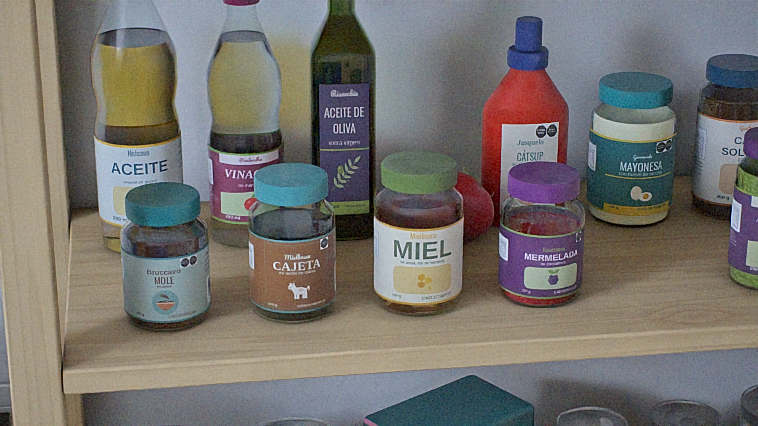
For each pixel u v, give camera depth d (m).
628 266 1.489
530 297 1.397
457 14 1.624
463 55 1.640
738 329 1.373
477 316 1.389
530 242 1.380
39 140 1.224
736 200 1.428
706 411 1.716
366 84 1.488
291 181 1.345
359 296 1.427
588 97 1.677
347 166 1.513
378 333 1.358
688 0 1.655
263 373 1.321
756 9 1.669
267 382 1.739
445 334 1.357
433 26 1.625
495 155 1.547
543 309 1.403
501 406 1.641
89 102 1.600
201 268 1.354
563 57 1.657
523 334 1.357
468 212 1.505
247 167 1.495
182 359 1.314
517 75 1.526
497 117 1.533
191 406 1.736
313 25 1.606
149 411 1.731
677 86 1.687
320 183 1.344
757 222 1.413
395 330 1.364
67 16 1.567
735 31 1.675
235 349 1.330
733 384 1.826
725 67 1.551
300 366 1.324
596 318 1.386
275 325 1.373
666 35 1.665
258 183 1.345
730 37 1.676
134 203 1.330
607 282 1.456
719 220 1.594
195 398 1.733
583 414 1.709
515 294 1.404
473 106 1.661
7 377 1.692
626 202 1.561
